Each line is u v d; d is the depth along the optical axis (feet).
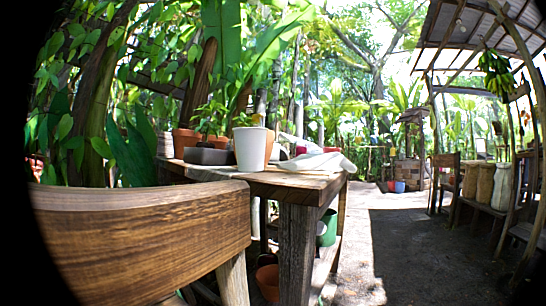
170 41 2.403
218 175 0.832
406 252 2.826
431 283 1.380
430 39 3.850
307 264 0.642
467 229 2.562
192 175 0.940
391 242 3.556
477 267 0.928
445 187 4.596
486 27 1.706
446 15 2.422
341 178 1.228
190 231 0.227
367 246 3.605
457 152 3.449
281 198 0.658
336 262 2.618
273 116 5.283
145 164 1.195
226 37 3.043
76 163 0.536
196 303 1.206
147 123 1.520
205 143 1.264
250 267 2.075
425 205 6.164
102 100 1.109
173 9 1.457
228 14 2.620
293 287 0.621
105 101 1.189
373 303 1.465
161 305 0.369
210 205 0.290
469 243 1.877
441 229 3.345
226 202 0.340
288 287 0.631
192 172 0.944
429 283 1.410
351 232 4.677
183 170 0.994
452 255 1.859
